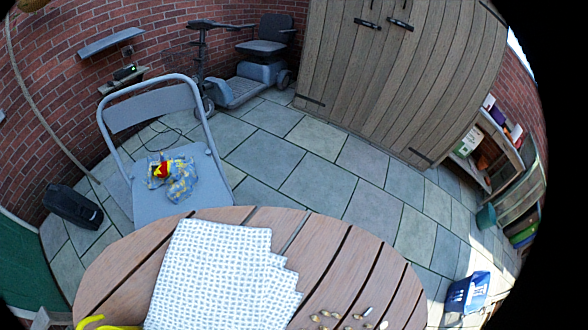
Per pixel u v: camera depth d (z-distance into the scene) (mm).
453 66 513
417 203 1005
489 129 533
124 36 722
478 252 529
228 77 2081
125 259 219
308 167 1233
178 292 183
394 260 218
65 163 912
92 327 101
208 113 1530
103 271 194
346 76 1156
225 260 222
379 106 1146
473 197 948
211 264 216
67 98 731
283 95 1859
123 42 860
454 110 691
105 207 966
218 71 1884
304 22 1464
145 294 185
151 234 256
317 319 166
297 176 1183
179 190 544
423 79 756
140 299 177
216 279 202
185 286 191
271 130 1474
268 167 1229
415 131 1047
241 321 160
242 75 1778
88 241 779
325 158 1289
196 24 882
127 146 1346
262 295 186
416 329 98
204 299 180
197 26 897
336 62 1121
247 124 1519
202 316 162
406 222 918
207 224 267
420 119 958
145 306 170
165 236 257
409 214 955
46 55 405
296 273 218
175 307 166
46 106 599
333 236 262
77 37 533
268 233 262
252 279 204
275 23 1463
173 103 608
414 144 1118
